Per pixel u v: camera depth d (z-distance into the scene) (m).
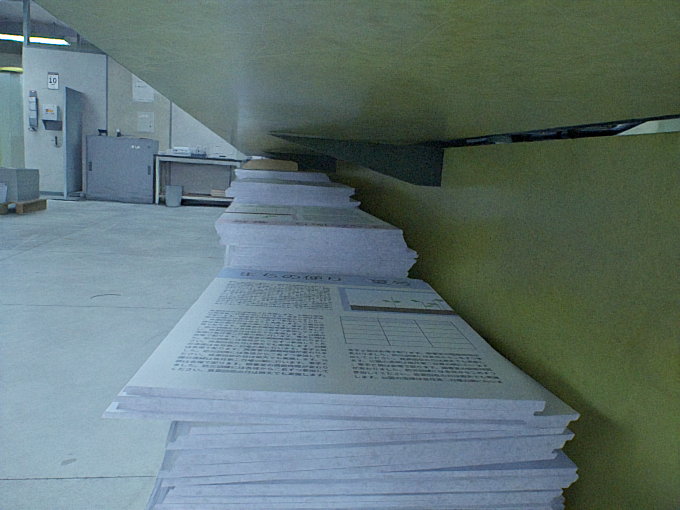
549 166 0.591
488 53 0.210
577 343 0.527
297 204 1.295
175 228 4.961
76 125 7.163
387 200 1.306
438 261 0.933
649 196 0.438
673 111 0.316
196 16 0.186
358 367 0.422
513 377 0.427
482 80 0.268
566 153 0.559
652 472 0.420
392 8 0.162
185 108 0.539
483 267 0.751
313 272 0.846
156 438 1.247
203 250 3.878
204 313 0.537
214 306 0.566
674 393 0.402
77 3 0.179
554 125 0.444
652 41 0.173
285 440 0.369
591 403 0.501
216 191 7.488
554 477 0.401
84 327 1.992
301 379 0.389
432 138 0.715
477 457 0.404
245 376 0.386
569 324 0.542
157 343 1.884
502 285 0.691
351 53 0.229
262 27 0.196
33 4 7.712
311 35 0.203
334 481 0.381
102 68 7.339
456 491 0.400
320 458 0.374
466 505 0.400
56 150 7.418
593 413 0.497
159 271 3.063
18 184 5.225
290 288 0.678
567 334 0.545
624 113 0.342
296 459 0.371
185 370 0.388
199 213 6.483
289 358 0.430
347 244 0.851
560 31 0.171
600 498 0.481
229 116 0.600
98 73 7.341
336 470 0.380
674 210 0.410
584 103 0.315
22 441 1.183
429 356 0.462
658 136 0.430
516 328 0.650
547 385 0.577
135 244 3.919
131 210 6.262
